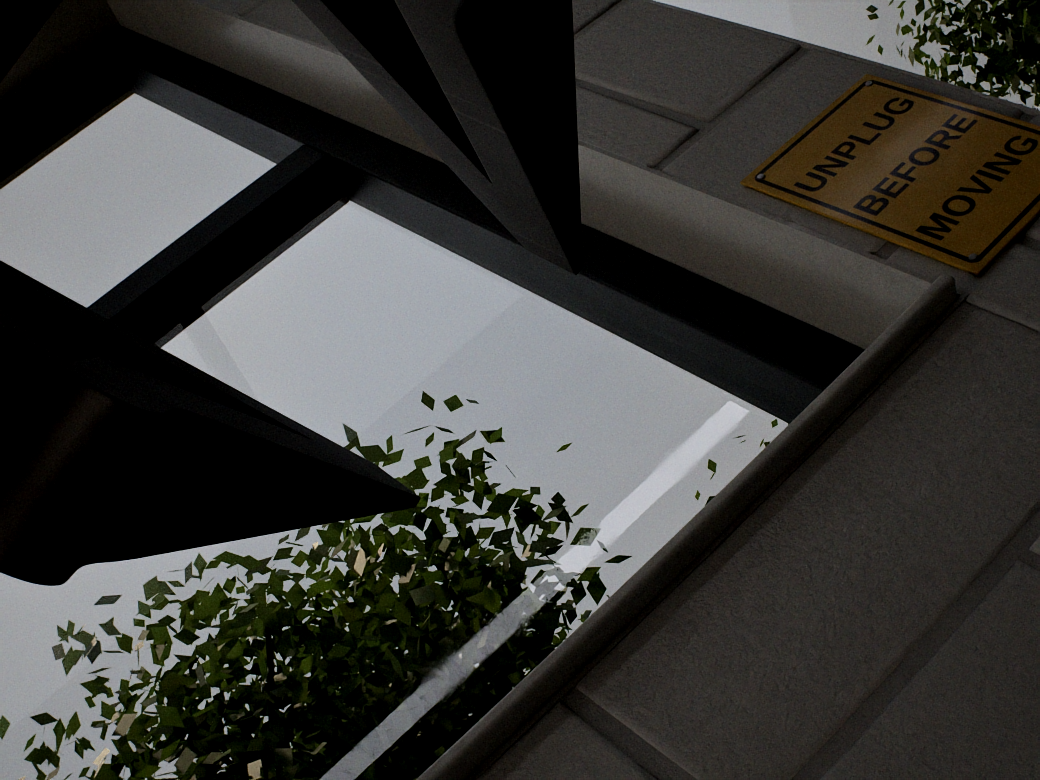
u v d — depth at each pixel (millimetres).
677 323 1166
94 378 129
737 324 1135
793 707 761
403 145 1482
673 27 1291
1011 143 1027
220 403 175
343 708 5846
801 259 1059
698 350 1170
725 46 1242
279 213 1506
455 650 6185
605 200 1231
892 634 774
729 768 746
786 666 781
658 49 1271
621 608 824
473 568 6512
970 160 1027
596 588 6410
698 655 804
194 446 148
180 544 154
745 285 1147
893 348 909
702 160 1133
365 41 172
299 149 1544
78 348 165
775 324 1122
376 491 182
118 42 1910
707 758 755
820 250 1032
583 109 1237
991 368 887
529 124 167
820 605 802
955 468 841
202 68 1764
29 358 125
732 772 744
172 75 1778
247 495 160
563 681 814
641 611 837
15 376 125
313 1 171
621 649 823
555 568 6846
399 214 1476
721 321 1143
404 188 1422
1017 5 8486
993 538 797
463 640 6999
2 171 1871
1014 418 853
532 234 193
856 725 743
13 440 124
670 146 1159
